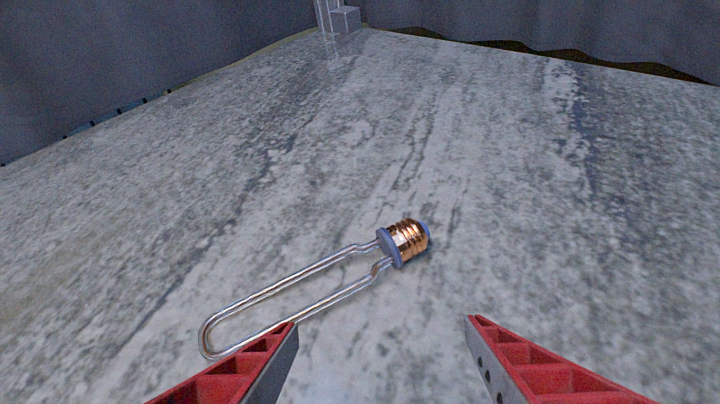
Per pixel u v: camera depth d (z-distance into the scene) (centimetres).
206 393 9.1
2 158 49.0
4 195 42.8
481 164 34.7
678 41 42.0
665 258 24.5
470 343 12.0
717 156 31.1
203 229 33.3
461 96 45.1
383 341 23.0
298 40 70.3
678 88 39.9
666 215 27.2
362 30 69.4
